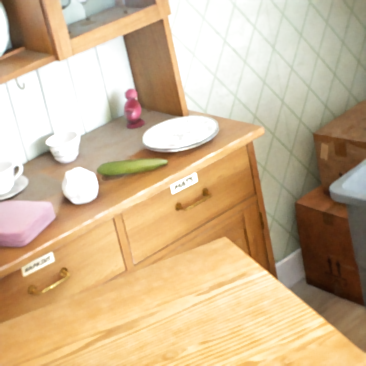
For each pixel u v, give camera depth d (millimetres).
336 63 3419
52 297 2261
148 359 1504
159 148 2505
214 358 1472
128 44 2763
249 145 2574
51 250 2188
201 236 2529
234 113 3150
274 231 3384
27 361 1564
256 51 3158
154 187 2345
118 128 2736
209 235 2547
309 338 1469
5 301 2179
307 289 3448
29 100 2610
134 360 1509
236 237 2623
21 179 2506
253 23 3125
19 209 2269
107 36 2461
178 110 2711
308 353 1436
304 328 1496
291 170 3378
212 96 3074
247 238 2644
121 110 2814
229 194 2564
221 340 1512
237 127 2569
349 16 3415
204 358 1477
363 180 2223
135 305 1656
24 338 1629
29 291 2214
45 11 2339
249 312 1567
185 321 1581
